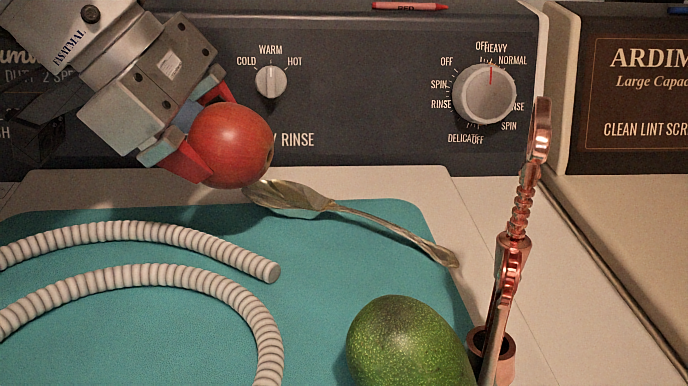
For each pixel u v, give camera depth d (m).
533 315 0.499
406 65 0.659
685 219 0.641
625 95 0.695
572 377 0.442
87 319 0.435
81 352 0.408
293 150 0.666
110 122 0.398
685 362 0.491
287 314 0.449
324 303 0.461
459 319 0.452
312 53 0.645
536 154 0.295
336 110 0.661
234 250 0.486
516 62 0.671
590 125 0.698
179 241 0.505
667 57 0.690
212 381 0.391
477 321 0.457
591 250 0.638
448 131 0.680
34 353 0.405
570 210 0.679
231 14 0.628
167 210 0.564
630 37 0.680
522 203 0.338
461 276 0.504
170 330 0.429
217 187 0.455
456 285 0.494
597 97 0.691
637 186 0.700
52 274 0.477
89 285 0.448
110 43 0.390
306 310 0.454
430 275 0.497
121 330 0.427
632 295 0.564
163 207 0.569
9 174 0.641
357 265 0.504
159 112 0.393
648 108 0.701
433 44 0.656
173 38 0.431
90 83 0.407
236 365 0.404
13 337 0.417
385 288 0.480
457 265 0.512
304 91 0.652
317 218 0.564
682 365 0.499
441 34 0.656
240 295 0.439
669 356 0.511
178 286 0.463
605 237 0.611
